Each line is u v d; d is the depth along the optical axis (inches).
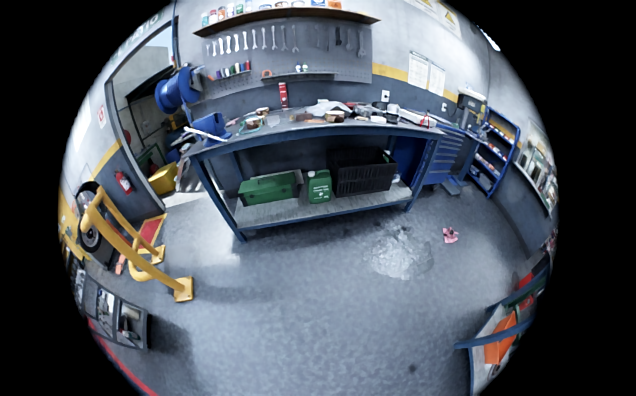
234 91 35.62
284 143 54.39
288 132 27.12
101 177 28.13
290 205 50.06
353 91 42.41
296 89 40.10
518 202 30.04
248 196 47.99
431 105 45.27
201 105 35.62
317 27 22.40
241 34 20.80
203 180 30.14
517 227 31.25
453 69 26.89
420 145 44.68
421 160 46.76
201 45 18.96
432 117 40.14
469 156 55.87
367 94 43.38
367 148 53.27
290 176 50.70
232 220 42.45
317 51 30.16
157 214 62.86
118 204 46.26
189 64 22.61
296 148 56.86
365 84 40.36
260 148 53.87
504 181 41.71
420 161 47.18
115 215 23.30
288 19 19.68
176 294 34.11
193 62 22.74
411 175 54.38
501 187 45.54
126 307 20.95
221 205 36.75
